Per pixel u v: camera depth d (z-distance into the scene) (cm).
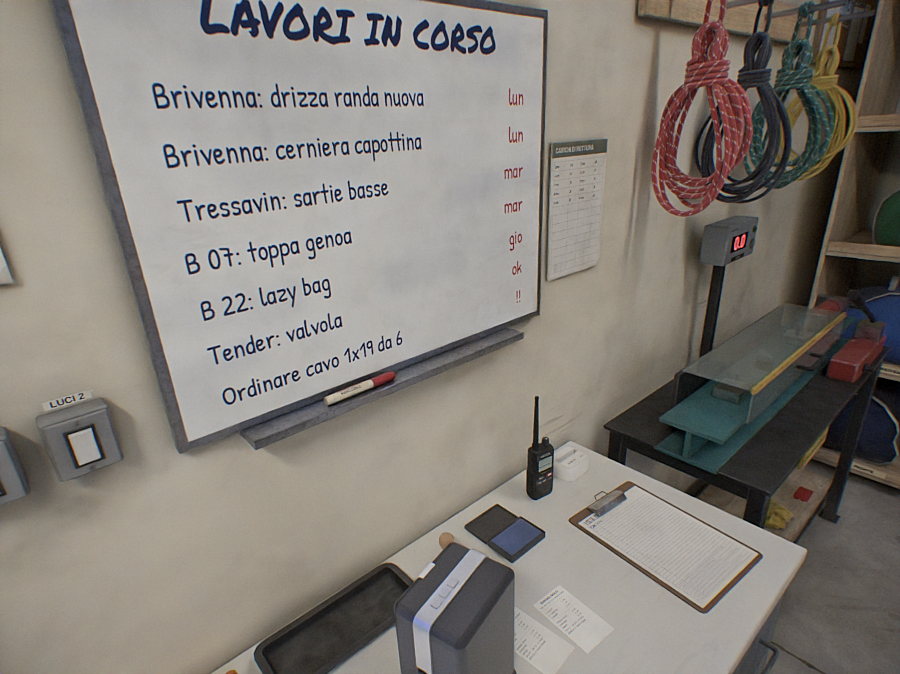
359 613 96.2
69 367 62.9
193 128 63.1
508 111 96.5
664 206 130.7
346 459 95.2
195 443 73.5
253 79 66.2
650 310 159.6
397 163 83.5
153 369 69.3
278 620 94.4
